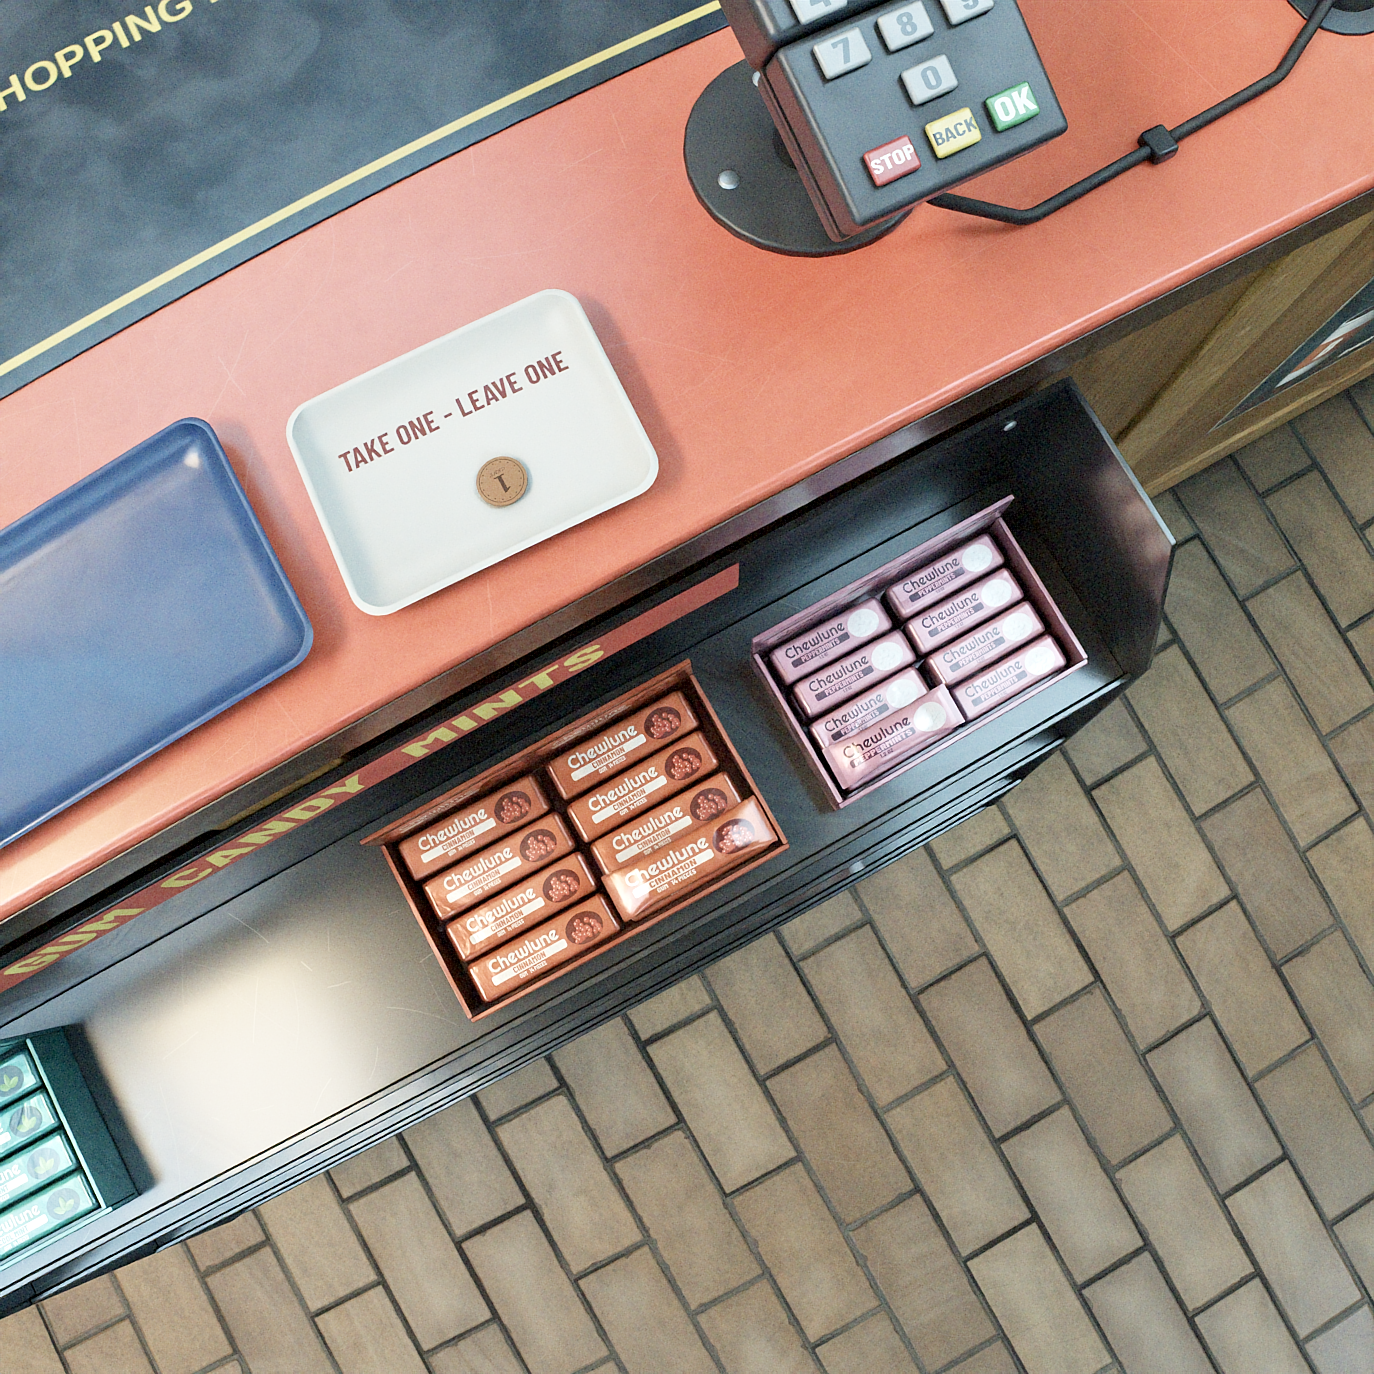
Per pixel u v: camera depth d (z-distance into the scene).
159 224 0.421
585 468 0.400
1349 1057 1.244
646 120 0.427
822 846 0.633
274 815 0.509
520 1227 1.223
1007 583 0.626
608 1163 1.235
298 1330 1.204
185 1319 1.206
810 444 0.404
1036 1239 1.215
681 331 0.412
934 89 0.310
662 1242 1.220
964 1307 1.204
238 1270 1.215
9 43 0.437
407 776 0.580
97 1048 0.617
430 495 0.399
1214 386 0.818
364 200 0.423
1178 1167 1.226
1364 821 1.289
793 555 0.573
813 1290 1.209
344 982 0.623
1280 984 1.259
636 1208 1.226
